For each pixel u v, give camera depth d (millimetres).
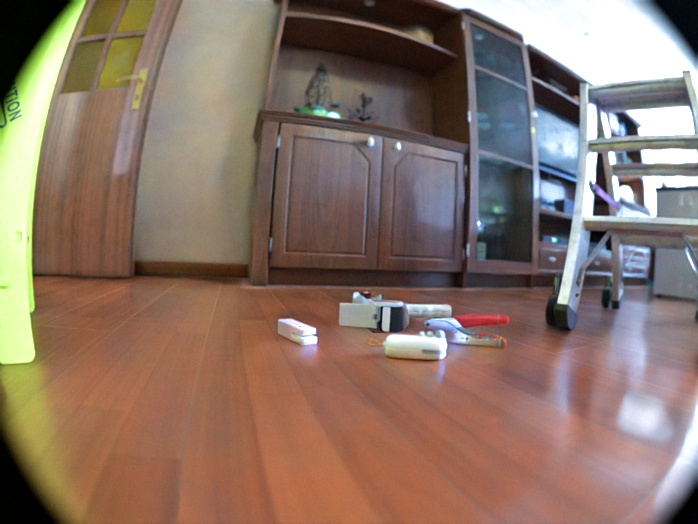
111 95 1223
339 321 760
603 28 2278
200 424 283
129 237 1353
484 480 223
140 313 713
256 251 1420
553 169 2330
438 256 1726
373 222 1593
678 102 690
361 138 1544
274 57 1413
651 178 3374
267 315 840
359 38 1654
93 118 1203
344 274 1637
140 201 1551
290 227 1463
